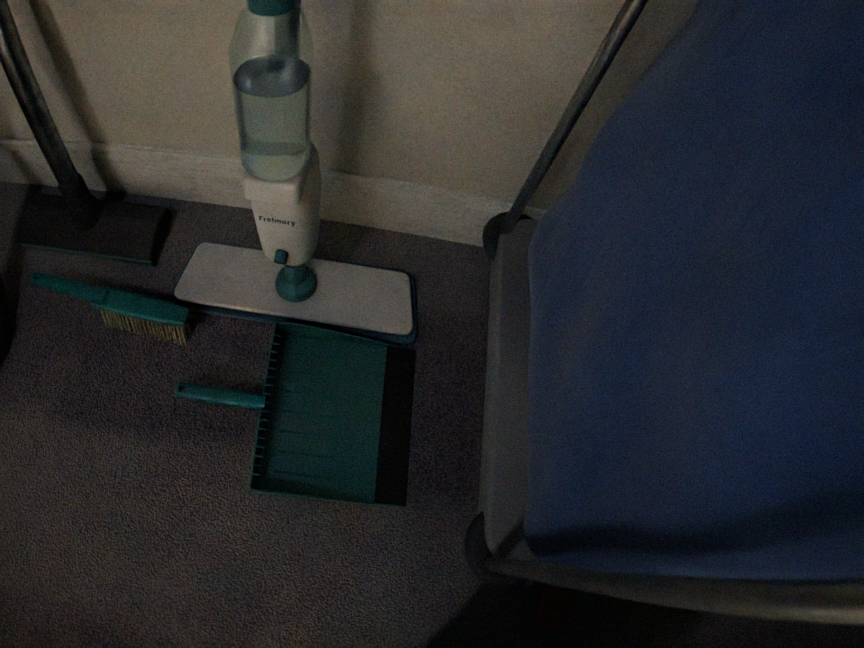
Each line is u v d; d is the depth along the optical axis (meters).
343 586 0.628
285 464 0.673
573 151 0.660
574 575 0.300
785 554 0.178
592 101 0.573
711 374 0.232
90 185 0.759
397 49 0.529
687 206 0.286
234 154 0.711
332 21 0.494
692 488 0.236
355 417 0.719
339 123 0.647
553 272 0.500
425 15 0.483
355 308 0.766
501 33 0.497
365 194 0.769
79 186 0.639
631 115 0.362
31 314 0.666
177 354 0.700
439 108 0.612
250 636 0.574
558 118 0.607
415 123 0.640
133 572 0.570
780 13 0.197
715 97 0.255
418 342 0.788
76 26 0.468
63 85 0.557
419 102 0.605
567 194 0.496
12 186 0.737
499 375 0.571
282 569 0.620
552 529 0.400
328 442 0.697
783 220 0.197
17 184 0.741
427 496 0.700
